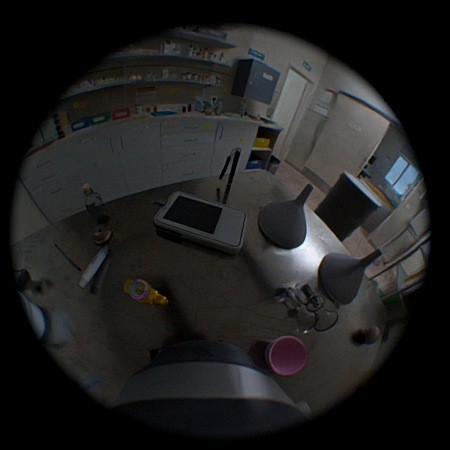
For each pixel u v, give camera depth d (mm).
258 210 393
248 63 971
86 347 130
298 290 267
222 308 226
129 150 1041
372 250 1887
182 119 1057
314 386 142
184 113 1152
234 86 1305
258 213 382
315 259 325
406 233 1265
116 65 589
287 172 2793
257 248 314
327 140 2078
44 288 151
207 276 256
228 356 65
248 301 240
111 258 235
